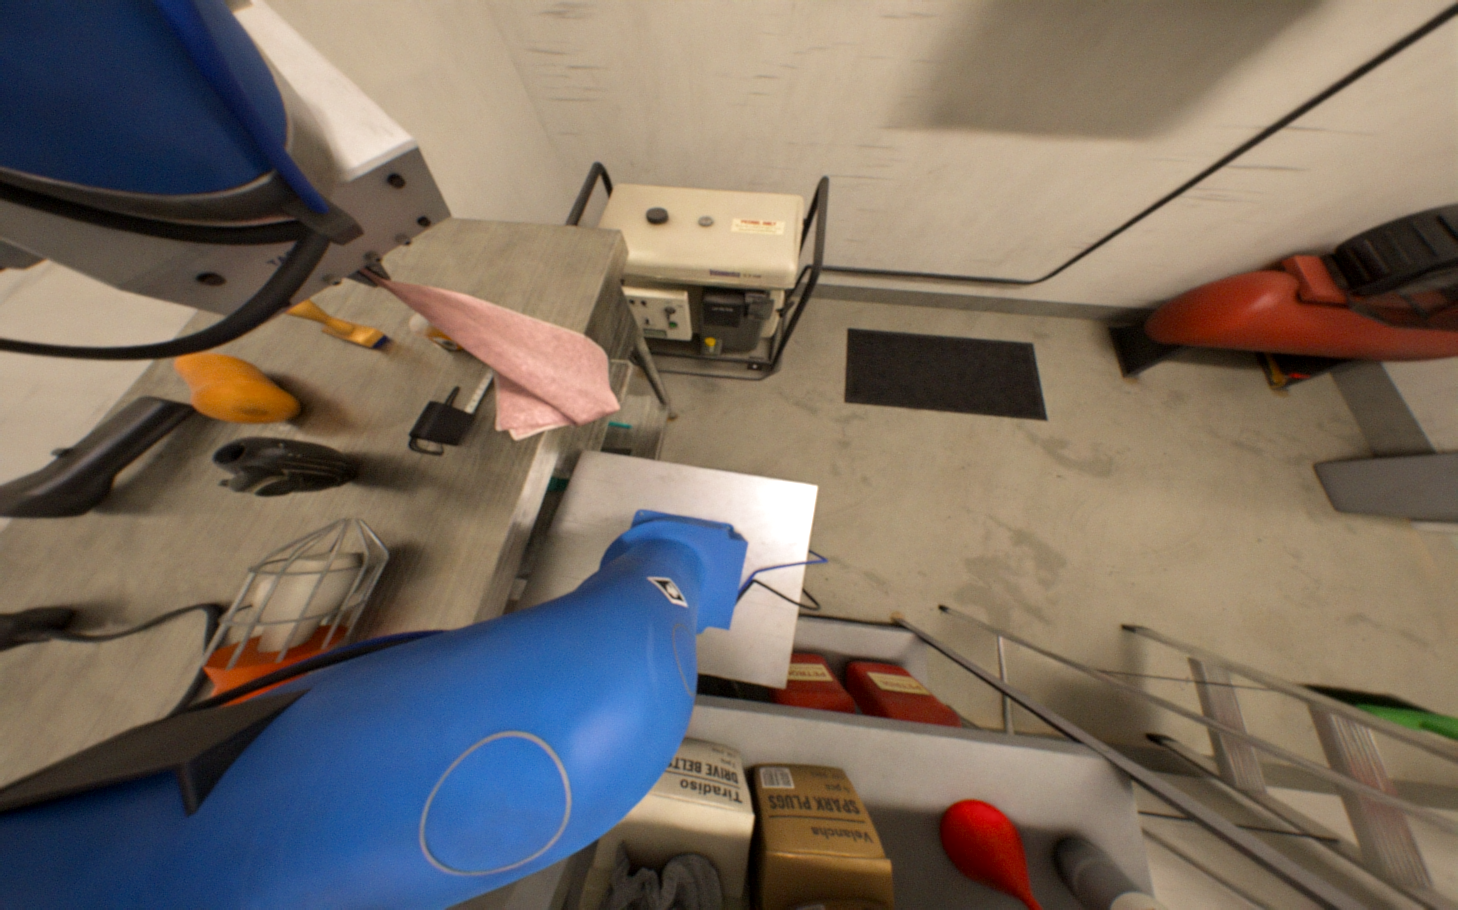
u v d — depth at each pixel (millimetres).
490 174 710
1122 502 1103
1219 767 729
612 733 69
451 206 634
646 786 72
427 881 58
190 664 243
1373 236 810
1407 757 868
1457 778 853
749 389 1258
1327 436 1180
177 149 57
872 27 610
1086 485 1123
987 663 946
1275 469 1139
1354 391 1212
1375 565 1031
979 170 835
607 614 98
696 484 362
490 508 282
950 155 808
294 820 61
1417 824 707
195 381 270
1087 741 482
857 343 1323
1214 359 1294
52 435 294
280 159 64
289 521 279
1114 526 1076
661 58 684
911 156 819
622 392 430
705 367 1293
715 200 805
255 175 68
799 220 787
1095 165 797
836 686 699
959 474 1139
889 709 652
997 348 1311
